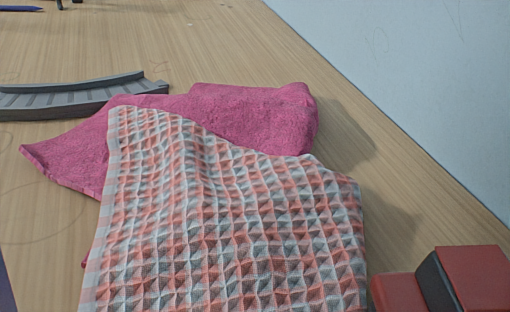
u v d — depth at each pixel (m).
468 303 0.211
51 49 0.589
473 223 0.335
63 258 0.297
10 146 0.403
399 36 0.436
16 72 0.529
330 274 0.279
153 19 0.698
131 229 0.303
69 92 0.479
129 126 0.397
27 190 0.354
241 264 0.277
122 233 0.301
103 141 0.394
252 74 0.541
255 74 0.541
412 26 0.415
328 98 0.495
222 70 0.548
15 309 0.168
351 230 0.302
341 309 0.261
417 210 0.345
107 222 0.314
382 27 0.461
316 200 0.318
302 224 0.303
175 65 0.557
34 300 0.270
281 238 0.293
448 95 0.381
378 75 0.478
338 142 0.422
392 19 0.443
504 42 0.320
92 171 0.365
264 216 0.302
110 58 0.570
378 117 0.463
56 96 0.472
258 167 0.348
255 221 0.298
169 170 0.346
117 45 0.606
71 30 0.649
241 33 0.656
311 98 0.448
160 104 0.430
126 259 0.280
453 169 0.385
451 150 0.385
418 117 0.422
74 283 0.281
